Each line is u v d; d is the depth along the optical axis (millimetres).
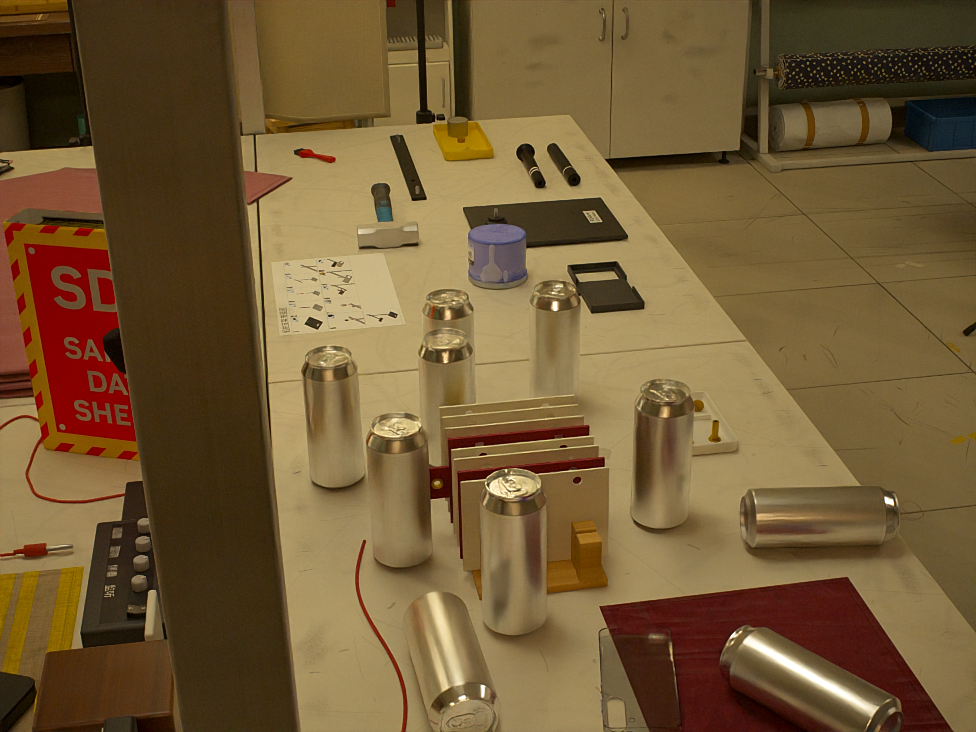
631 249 2328
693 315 2084
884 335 3772
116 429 1702
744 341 2007
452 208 2523
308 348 2001
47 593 1466
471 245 2177
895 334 3777
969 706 1282
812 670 1232
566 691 1313
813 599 1436
